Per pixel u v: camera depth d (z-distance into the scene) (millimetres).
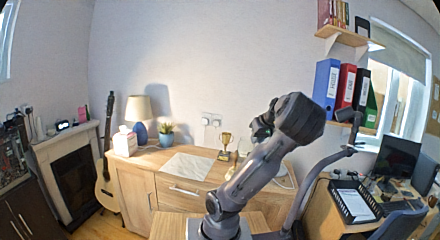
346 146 544
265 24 944
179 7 1009
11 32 414
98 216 1273
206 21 1009
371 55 862
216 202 395
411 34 633
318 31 810
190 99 1182
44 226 623
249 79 1066
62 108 1098
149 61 1163
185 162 996
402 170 757
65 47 976
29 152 769
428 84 706
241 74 1067
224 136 1022
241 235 478
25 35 535
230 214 405
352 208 695
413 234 505
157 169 889
